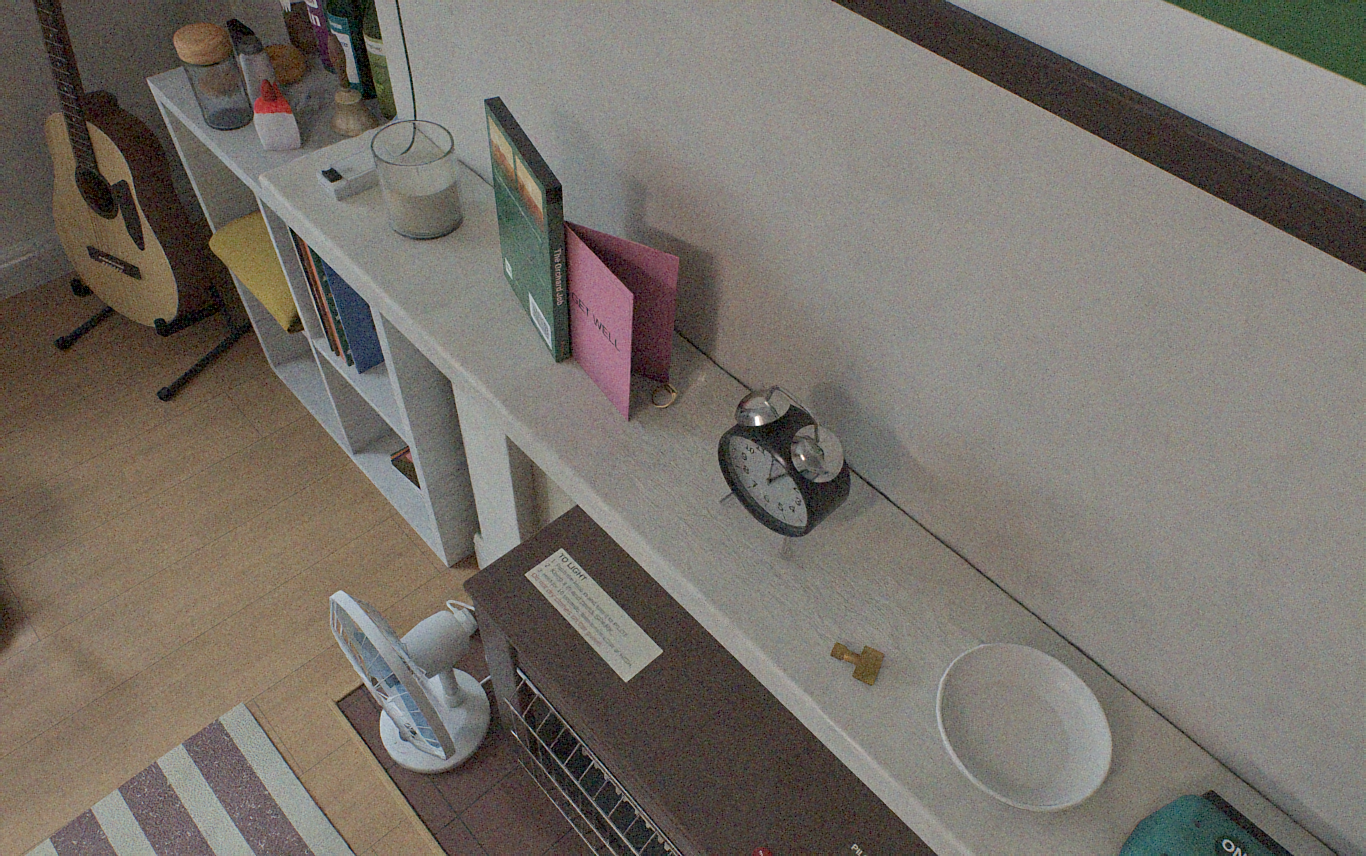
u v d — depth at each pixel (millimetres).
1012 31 452
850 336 682
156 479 2013
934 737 624
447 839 1538
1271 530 506
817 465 614
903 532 729
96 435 2079
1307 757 571
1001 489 648
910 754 616
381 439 2079
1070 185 487
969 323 590
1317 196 382
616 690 1072
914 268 600
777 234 683
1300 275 425
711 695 1075
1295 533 496
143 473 2021
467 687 1677
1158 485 547
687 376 822
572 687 1071
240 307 2360
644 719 1052
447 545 1854
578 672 1084
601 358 771
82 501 1967
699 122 682
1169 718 644
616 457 760
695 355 839
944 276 585
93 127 1853
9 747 1637
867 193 596
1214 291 459
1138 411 530
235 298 2379
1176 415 512
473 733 1627
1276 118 386
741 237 717
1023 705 636
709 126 676
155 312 2120
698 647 1112
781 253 691
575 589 1152
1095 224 488
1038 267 529
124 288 2122
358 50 1540
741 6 592
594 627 1121
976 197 535
